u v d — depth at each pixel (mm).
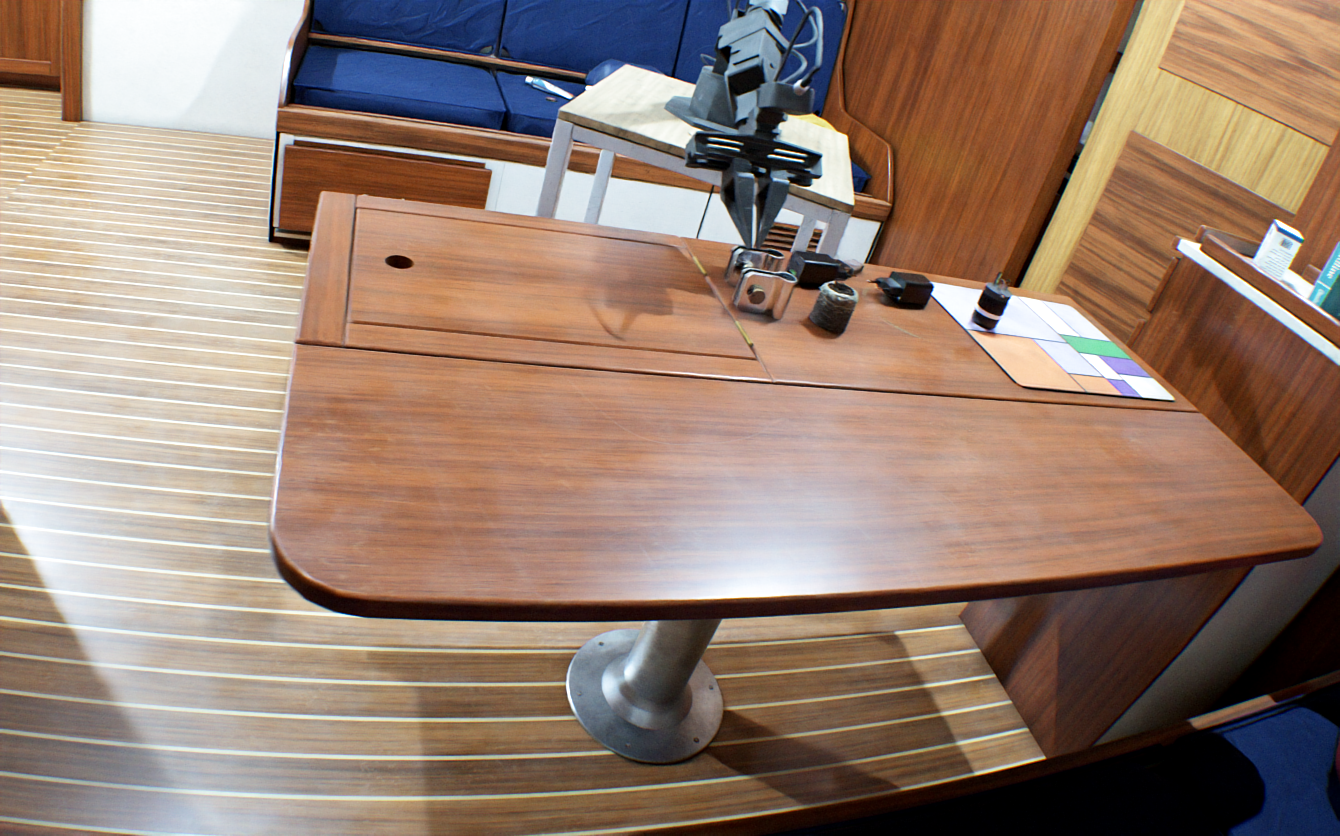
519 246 871
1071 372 917
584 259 879
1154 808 687
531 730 1156
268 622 1212
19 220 2043
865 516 603
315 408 575
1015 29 1982
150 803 912
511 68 2655
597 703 1211
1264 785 723
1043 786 729
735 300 860
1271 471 944
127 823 879
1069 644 1254
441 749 1096
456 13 2493
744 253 881
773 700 1287
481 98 2290
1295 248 1040
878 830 662
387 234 830
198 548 1299
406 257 798
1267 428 959
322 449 541
